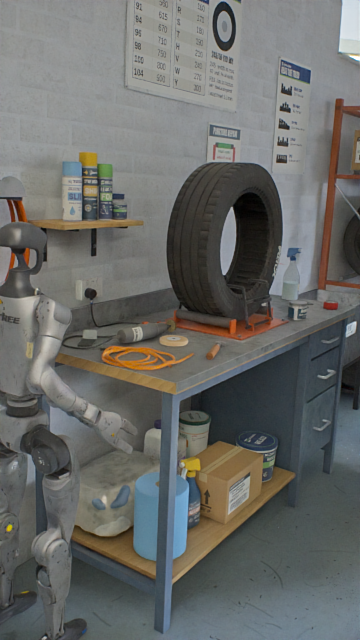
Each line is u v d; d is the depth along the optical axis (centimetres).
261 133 338.4
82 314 235.9
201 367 196.7
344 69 419.2
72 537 227.8
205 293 230.9
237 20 299.6
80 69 221.7
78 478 186.6
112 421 181.6
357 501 296.0
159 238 276.9
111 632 203.8
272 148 351.9
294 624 211.2
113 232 250.7
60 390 165.3
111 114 238.7
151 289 278.1
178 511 212.5
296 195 388.7
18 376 173.7
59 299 231.3
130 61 241.8
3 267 207.5
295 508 287.2
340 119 405.6
